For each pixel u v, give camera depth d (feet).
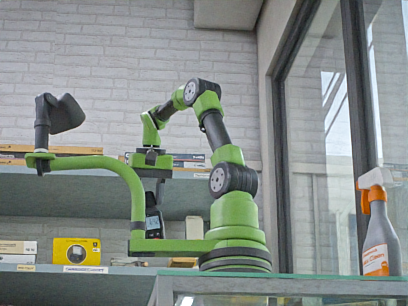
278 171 13.391
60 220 13.407
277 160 13.436
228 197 6.779
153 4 14.559
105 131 13.868
